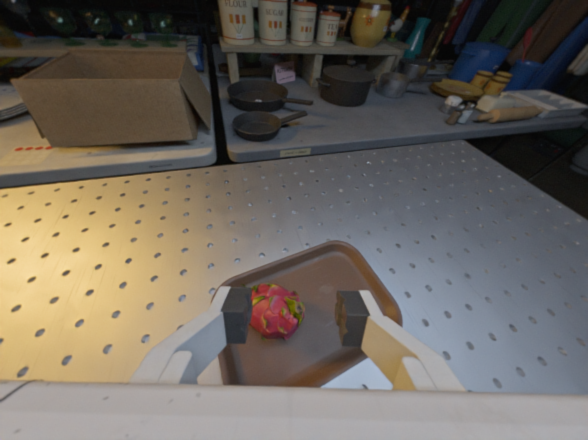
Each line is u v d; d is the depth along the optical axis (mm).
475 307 371
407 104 981
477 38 1424
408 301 370
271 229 455
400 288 385
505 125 895
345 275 391
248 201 506
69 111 503
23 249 385
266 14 821
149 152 593
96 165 545
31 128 633
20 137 599
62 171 531
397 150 718
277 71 1015
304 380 280
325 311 346
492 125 885
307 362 298
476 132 860
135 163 567
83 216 444
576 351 335
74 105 500
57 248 391
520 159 2178
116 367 283
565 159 2244
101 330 310
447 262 429
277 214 484
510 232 497
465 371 307
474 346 329
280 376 285
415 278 400
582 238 500
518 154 2246
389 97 1027
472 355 321
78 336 303
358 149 752
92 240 407
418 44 1315
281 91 908
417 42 1309
